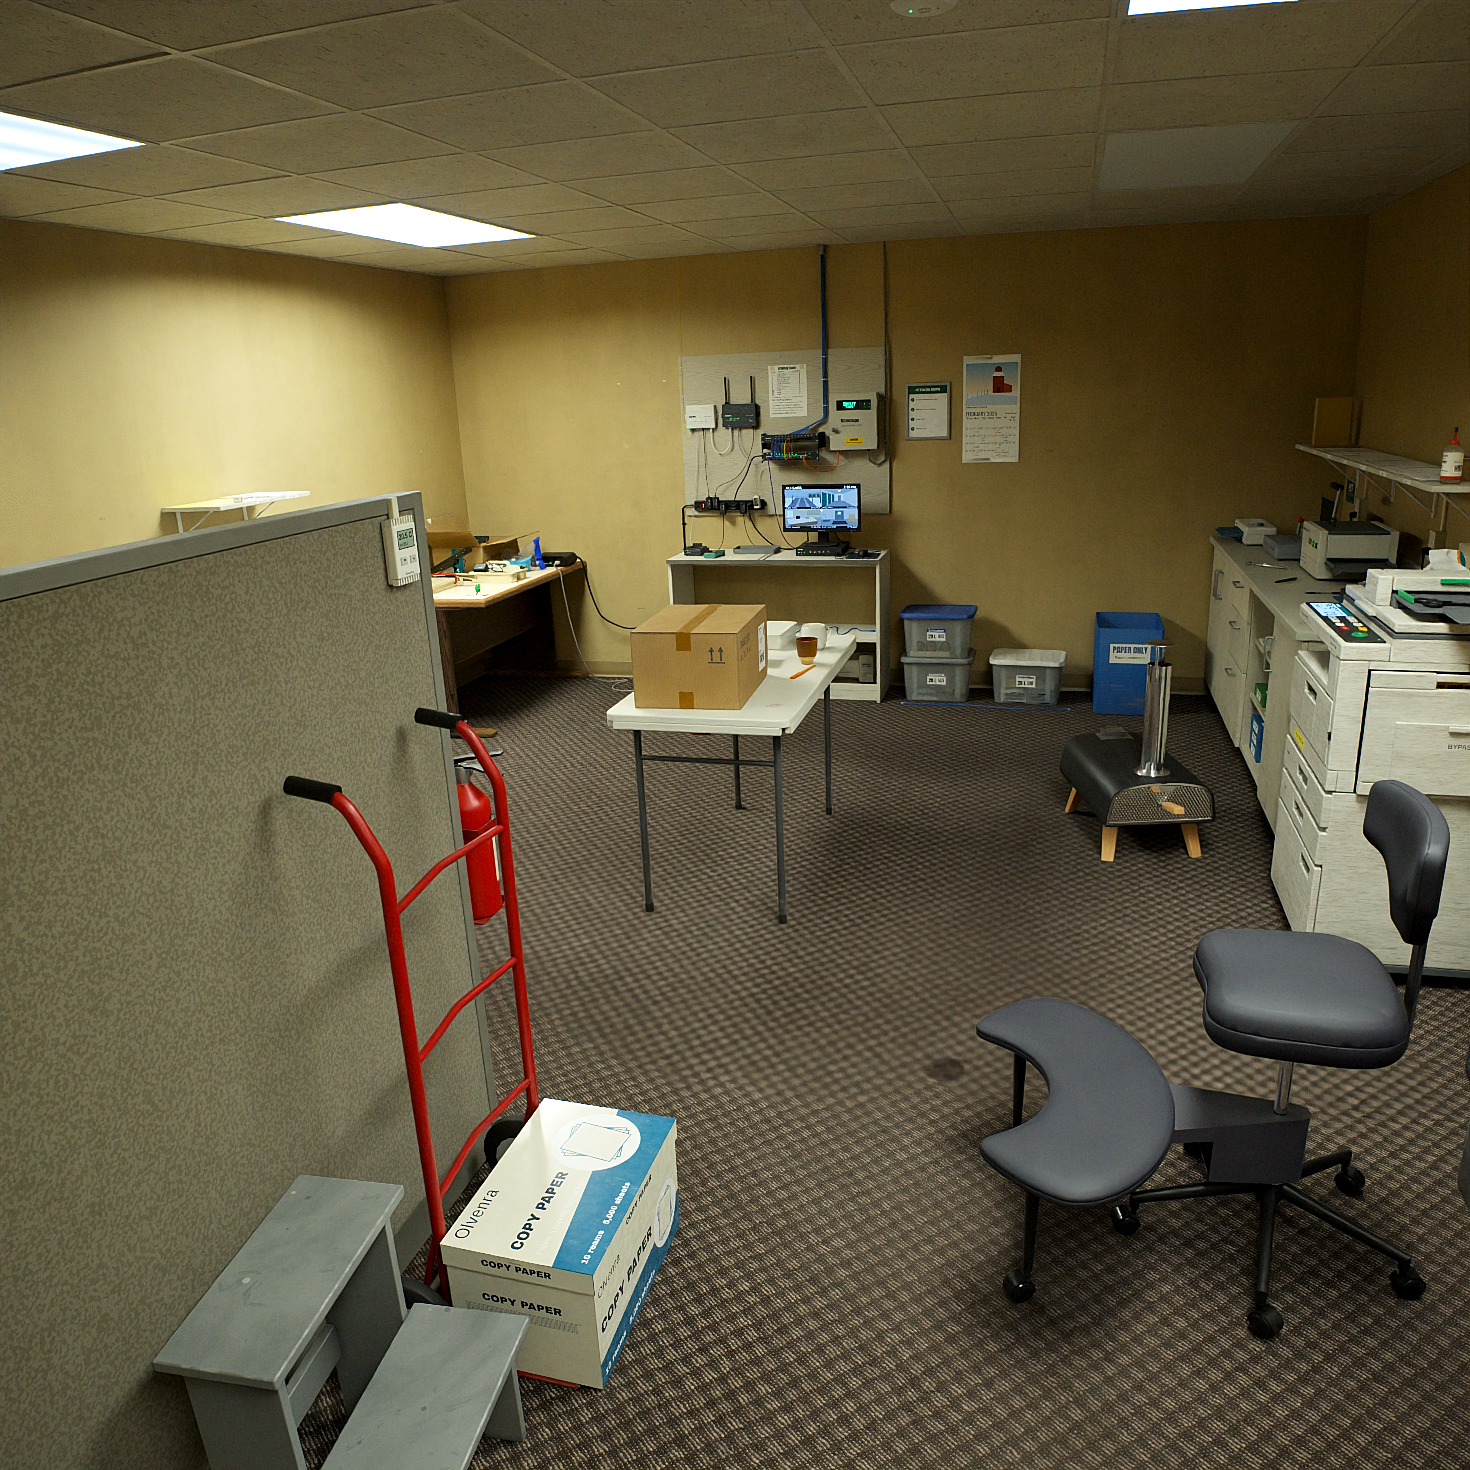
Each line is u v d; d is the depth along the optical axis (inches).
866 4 84.54
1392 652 114.23
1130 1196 90.29
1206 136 135.45
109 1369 59.39
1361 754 117.55
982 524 243.83
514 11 82.54
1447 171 160.96
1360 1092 106.96
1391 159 152.10
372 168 135.84
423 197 157.49
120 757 59.29
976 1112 107.57
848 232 217.40
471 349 263.45
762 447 247.18
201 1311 61.41
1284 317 215.76
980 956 136.80
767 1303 85.88
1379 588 120.80
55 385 159.01
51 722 54.89
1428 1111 103.46
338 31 84.35
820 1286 87.31
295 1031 74.62
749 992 131.13
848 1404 76.66
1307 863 126.41
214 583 65.60
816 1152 103.03
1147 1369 77.99
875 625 255.82
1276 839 144.38
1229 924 141.40
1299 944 85.47
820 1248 91.29
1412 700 114.11
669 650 139.26
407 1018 73.42
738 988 132.11
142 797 60.91
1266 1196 86.43
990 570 246.33
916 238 229.62
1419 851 72.01
